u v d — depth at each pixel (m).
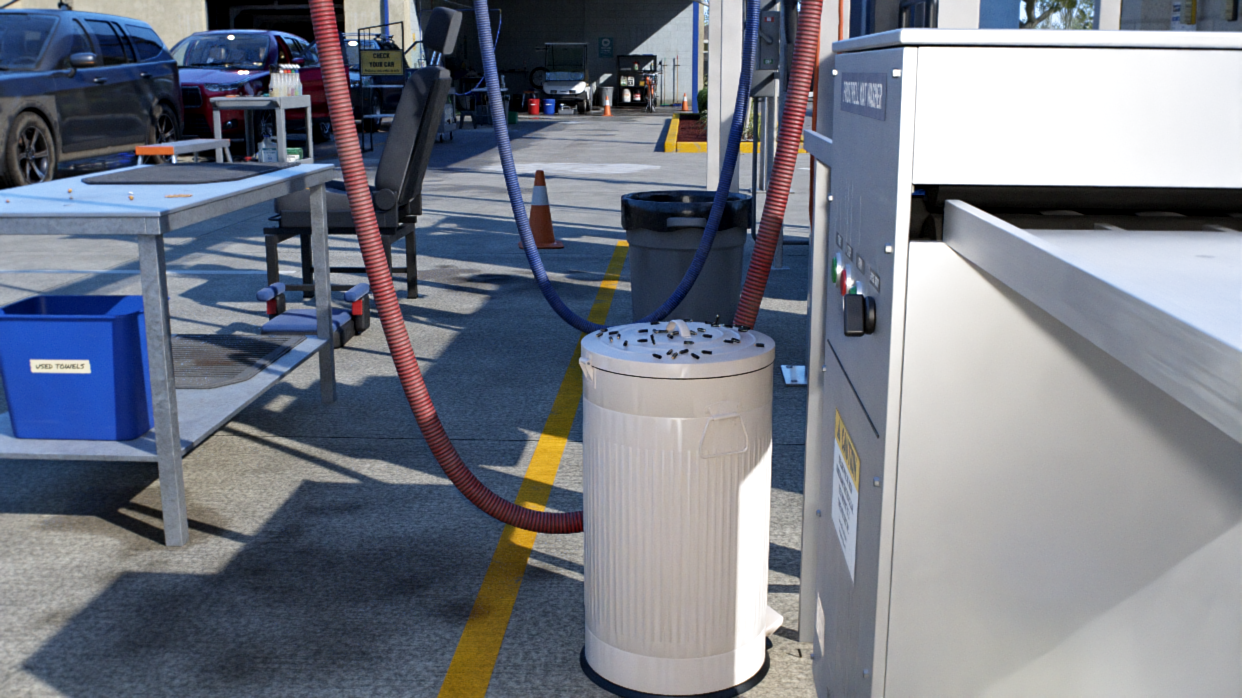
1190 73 0.926
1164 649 1.033
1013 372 0.985
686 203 4.313
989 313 0.976
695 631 2.018
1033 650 1.039
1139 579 1.020
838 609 1.282
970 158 0.949
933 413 0.996
